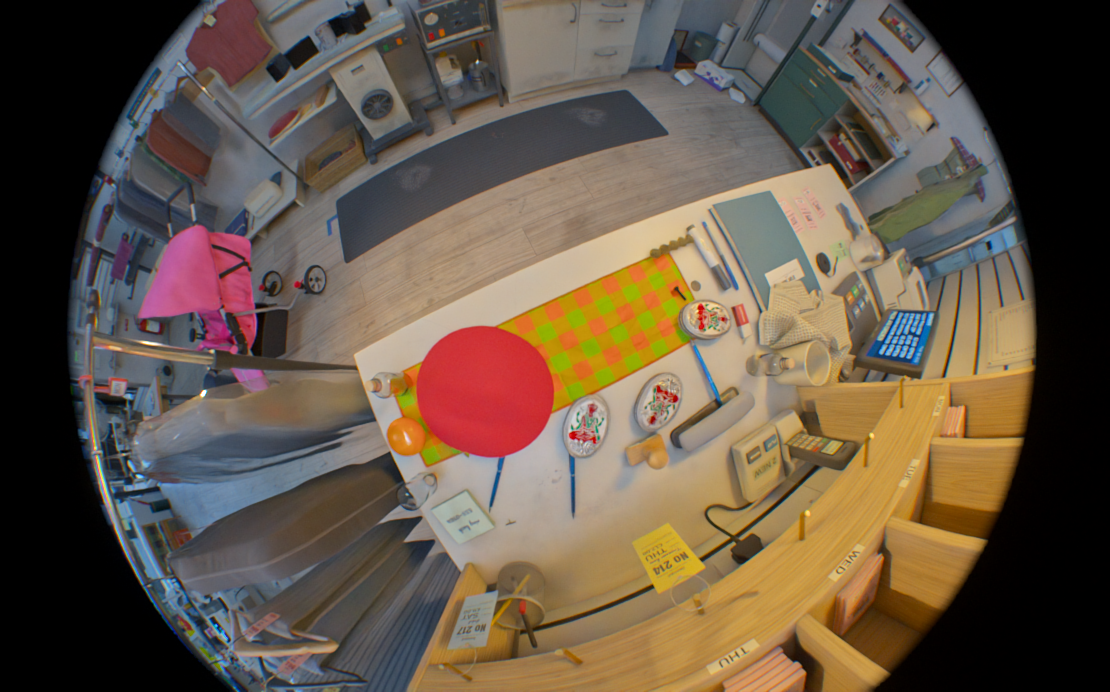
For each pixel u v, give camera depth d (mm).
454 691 110
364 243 1412
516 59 1192
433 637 199
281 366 511
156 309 334
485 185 1466
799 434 382
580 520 403
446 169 1484
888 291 413
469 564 379
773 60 1369
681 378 439
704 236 477
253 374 922
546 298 455
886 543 80
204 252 538
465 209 1447
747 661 76
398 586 406
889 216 421
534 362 428
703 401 433
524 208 1450
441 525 397
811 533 151
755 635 92
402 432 371
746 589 143
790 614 89
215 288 629
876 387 244
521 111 1568
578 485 413
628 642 146
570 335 446
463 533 385
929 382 144
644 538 275
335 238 1424
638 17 1026
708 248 455
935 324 225
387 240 1419
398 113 1293
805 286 447
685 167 1518
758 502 404
